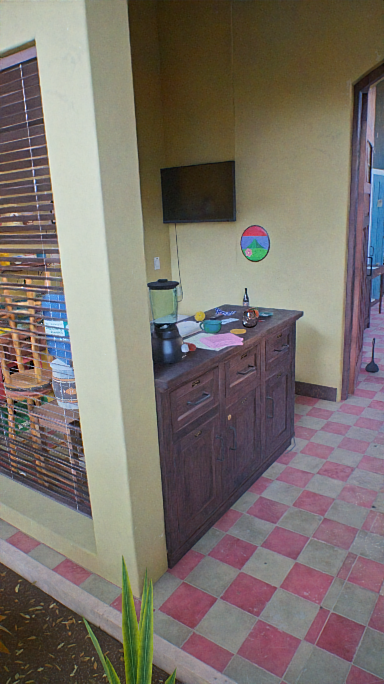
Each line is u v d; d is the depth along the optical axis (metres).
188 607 2.027
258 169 3.966
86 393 1.917
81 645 1.944
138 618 1.982
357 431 3.533
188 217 4.329
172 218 4.436
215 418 2.400
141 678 1.500
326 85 3.474
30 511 2.553
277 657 1.775
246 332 2.645
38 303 2.895
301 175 3.759
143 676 1.503
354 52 3.306
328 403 4.057
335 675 1.691
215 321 2.680
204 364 2.169
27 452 3.450
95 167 1.576
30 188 1.879
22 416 3.669
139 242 1.789
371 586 2.087
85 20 1.452
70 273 1.786
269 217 4.017
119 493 1.961
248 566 2.248
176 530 2.225
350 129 3.469
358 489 2.814
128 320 1.793
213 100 4.031
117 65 1.583
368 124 3.690
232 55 3.837
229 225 4.256
